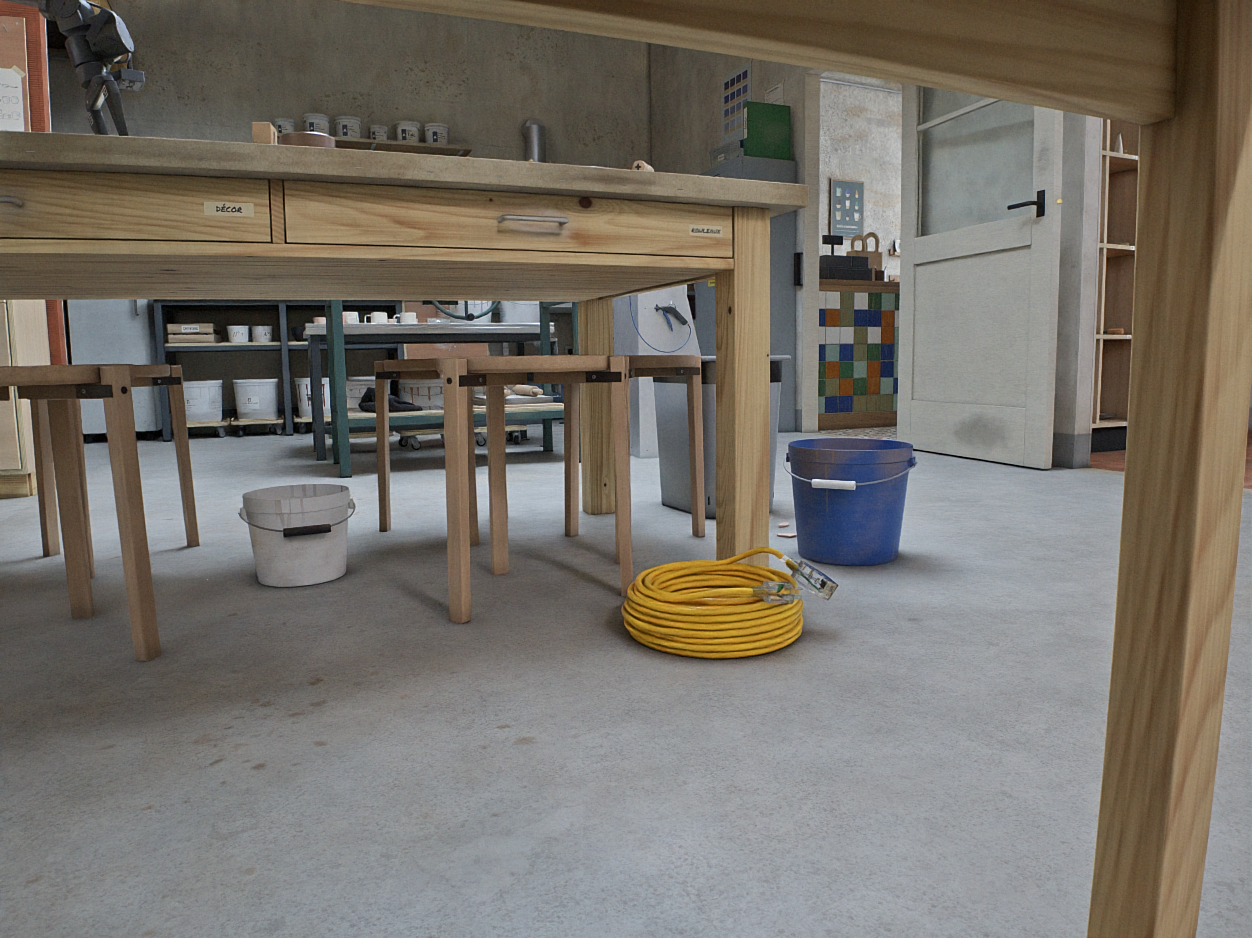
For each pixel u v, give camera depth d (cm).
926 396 383.8
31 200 112.8
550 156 635.1
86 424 490.0
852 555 177.9
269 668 122.5
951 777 87.9
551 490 289.1
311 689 114.5
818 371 503.1
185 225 121.0
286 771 91.1
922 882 70.1
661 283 185.8
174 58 528.2
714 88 565.1
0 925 64.2
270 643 133.6
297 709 107.8
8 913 65.7
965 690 111.0
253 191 124.2
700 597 125.0
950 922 64.8
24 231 112.9
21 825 79.1
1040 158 309.4
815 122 474.2
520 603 154.9
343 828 79.7
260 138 126.5
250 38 544.6
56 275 141.5
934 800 83.4
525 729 101.6
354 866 73.5
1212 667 35.2
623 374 152.9
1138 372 35.5
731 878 71.5
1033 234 315.4
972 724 100.6
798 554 190.3
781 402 495.9
